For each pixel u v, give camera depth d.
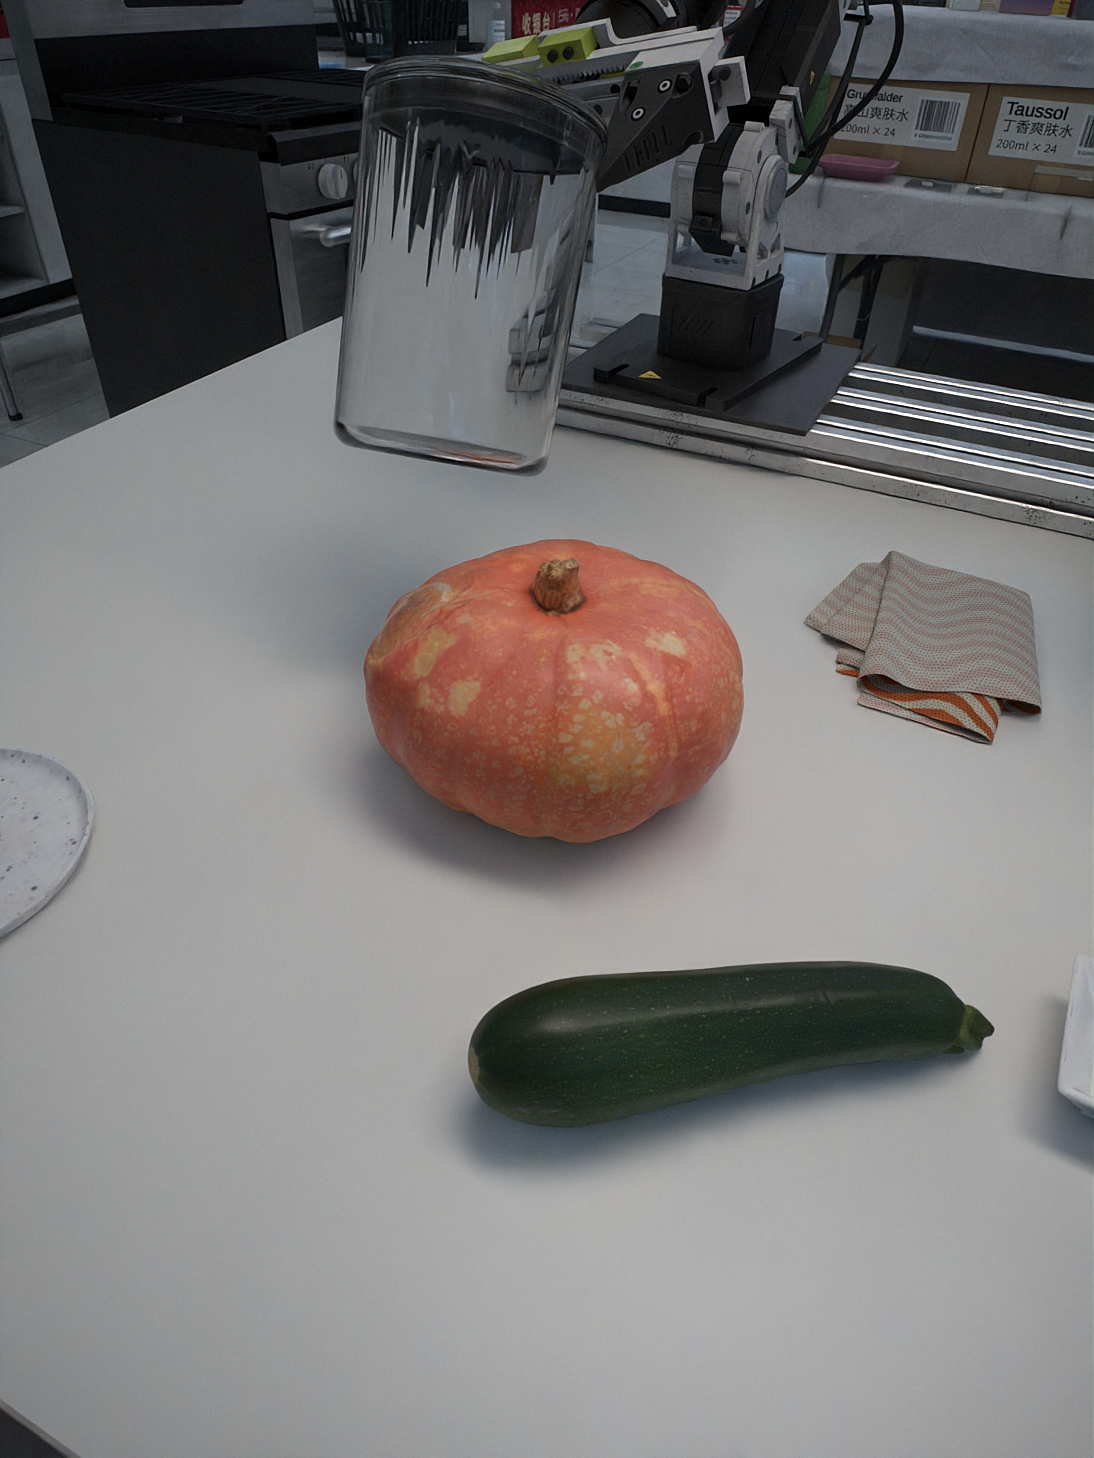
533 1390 0.278
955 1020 0.349
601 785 0.393
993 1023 0.379
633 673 0.401
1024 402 0.815
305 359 0.967
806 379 0.824
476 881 0.431
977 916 0.422
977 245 2.196
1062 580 0.658
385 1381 0.278
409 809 0.466
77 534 0.672
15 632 0.575
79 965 0.390
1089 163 2.155
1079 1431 0.272
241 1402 0.273
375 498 0.726
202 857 0.438
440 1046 0.366
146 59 1.927
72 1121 0.338
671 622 0.425
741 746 0.509
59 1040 0.363
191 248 1.802
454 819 0.461
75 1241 0.306
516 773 0.395
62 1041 0.362
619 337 0.901
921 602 0.594
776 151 0.728
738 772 0.493
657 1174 0.329
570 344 0.903
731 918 0.418
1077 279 3.495
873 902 0.427
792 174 2.301
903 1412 0.275
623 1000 0.325
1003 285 3.613
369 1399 0.275
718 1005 0.329
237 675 0.547
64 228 1.970
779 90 0.716
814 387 0.809
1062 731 0.527
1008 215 2.136
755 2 0.556
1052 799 0.483
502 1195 0.322
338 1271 0.302
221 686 0.538
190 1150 0.331
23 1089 0.346
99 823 0.453
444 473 0.764
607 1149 0.336
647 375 0.791
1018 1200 0.324
